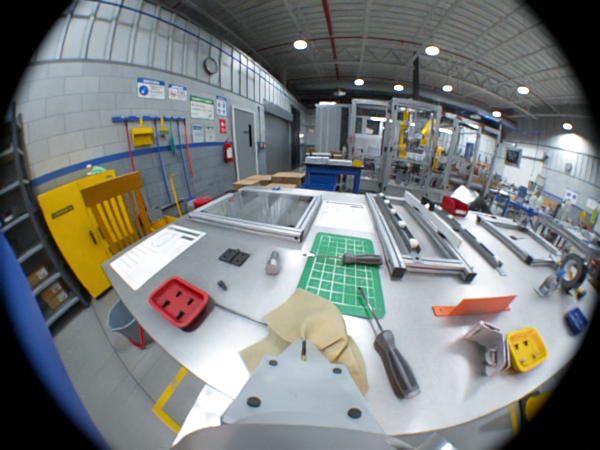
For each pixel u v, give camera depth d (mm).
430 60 3717
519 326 97
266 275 323
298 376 64
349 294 273
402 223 437
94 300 670
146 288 241
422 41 2832
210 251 389
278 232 448
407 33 2710
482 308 162
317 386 55
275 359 81
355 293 274
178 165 1941
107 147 918
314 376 65
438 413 63
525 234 379
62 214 436
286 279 315
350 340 188
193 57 1551
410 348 162
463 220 566
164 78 1283
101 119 754
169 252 366
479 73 2750
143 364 463
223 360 156
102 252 801
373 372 142
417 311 219
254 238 458
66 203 467
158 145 1507
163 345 151
